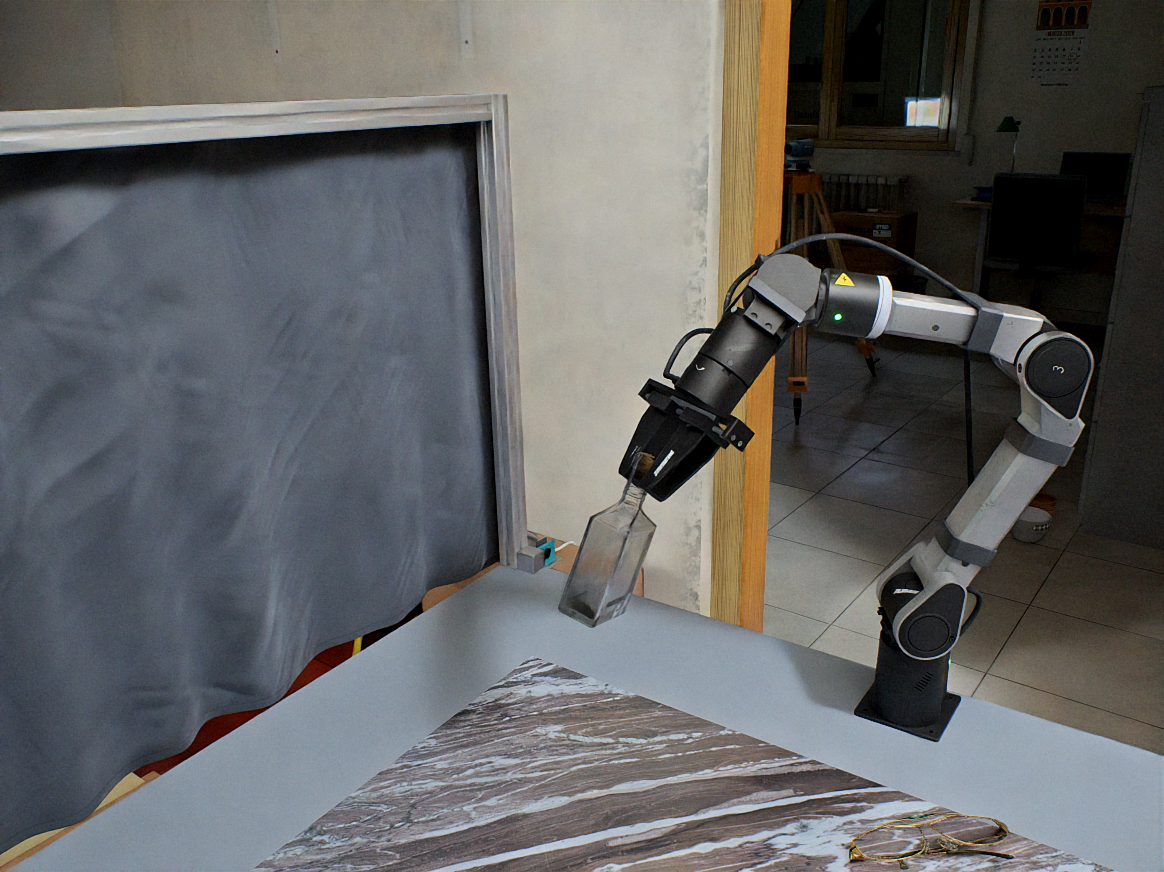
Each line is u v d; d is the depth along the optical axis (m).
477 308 1.302
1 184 0.797
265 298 1.028
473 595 1.323
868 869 0.854
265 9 2.511
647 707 1.079
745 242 1.884
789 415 4.237
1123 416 2.947
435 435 1.274
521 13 2.052
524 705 1.087
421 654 1.189
